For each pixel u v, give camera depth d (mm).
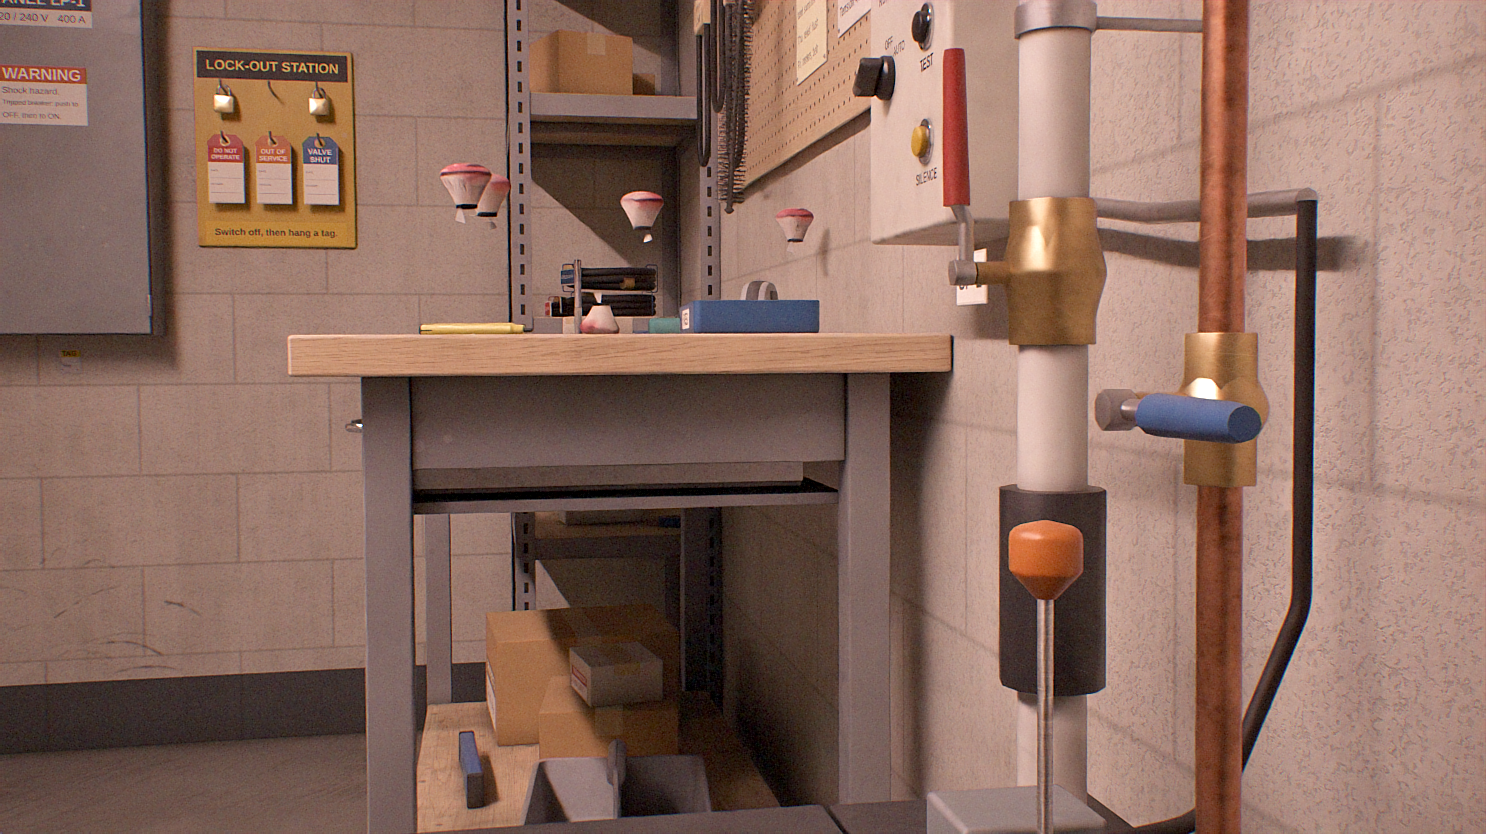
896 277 1527
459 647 3231
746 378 1363
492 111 3193
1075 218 807
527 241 2609
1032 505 812
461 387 1313
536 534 2694
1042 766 647
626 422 1343
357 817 2622
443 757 2167
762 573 2308
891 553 1560
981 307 1265
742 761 2134
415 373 1248
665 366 1289
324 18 3117
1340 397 735
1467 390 641
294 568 3156
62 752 3070
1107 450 1011
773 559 2216
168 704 3119
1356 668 726
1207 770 567
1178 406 487
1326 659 751
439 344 1251
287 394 3137
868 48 1561
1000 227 1085
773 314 1396
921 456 1447
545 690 2237
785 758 2145
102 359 3063
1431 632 668
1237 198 555
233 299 3107
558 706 2006
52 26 2893
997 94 1055
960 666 1335
